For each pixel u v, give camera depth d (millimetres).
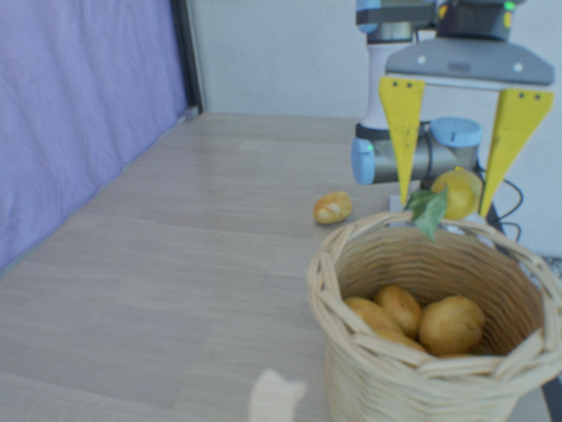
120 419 501
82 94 916
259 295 676
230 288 693
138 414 506
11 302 683
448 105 1665
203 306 660
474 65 318
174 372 557
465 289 513
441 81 337
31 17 752
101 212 916
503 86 323
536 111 310
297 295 672
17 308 670
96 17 942
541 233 1893
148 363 571
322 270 416
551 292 372
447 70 324
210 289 693
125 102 1082
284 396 520
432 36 1537
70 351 592
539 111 309
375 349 331
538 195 1794
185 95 1419
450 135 661
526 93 311
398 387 319
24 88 765
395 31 598
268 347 587
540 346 327
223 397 523
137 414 506
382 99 343
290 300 664
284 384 535
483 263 475
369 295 550
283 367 557
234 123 1350
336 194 820
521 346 324
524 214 1859
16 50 737
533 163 1721
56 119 842
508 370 307
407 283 550
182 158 1138
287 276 712
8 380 553
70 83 882
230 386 536
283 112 1832
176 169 1082
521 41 1482
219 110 1891
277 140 1216
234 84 1806
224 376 549
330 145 1170
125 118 1088
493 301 478
